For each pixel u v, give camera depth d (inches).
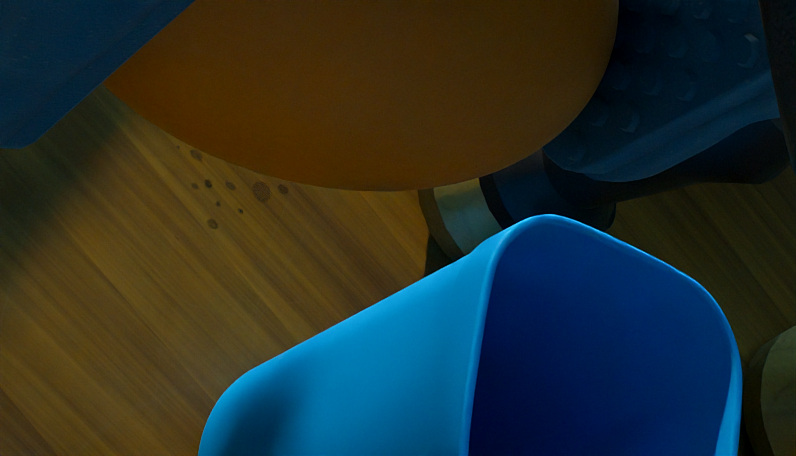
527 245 13.88
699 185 20.41
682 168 15.95
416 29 6.31
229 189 16.75
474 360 12.80
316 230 17.22
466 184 17.39
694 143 7.29
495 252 13.11
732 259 20.49
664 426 14.70
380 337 13.97
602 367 15.15
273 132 6.54
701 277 20.14
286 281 16.91
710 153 15.49
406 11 6.27
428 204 17.65
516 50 6.53
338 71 6.32
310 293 17.04
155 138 16.39
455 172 6.88
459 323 13.06
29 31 5.29
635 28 7.24
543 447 15.58
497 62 6.50
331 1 6.19
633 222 19.69
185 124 6.63
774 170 15.68
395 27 6.28
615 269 14.14
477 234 17.47
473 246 17.53
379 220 17.68
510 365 15.66
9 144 6.24
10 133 6.06
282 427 14.71
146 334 15.94
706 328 14.44
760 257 20.77
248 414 15.26
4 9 5.26
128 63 6.47
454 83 6.47
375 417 13.62
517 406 15.80
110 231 15.93
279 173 6.84
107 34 5.36
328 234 17.30
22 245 15.41
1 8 5.27
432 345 13.31
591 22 6.77
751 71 6.76
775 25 4.36
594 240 13.75
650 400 14.87
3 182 15.42
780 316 20.77
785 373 19.58
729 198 20.66
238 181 16.82
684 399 14.63
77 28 5.29
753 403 19.71
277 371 15.22
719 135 7.26
